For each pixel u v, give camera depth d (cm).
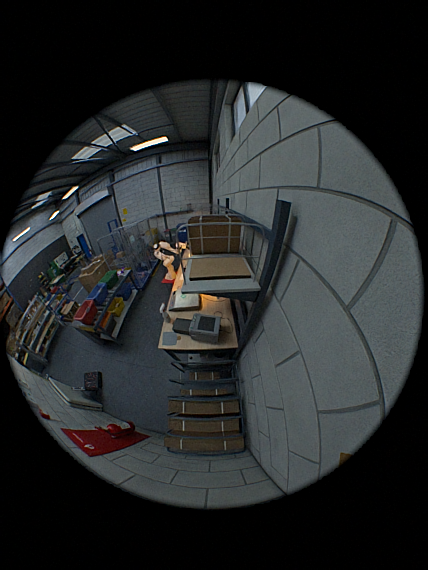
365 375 6.2
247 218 59.8
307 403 20.0
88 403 64.1
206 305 135.9
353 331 12.6
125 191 346.8
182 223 501.1
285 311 41.9
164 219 489.0
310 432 12.0
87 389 79.7
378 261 6.4
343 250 14.7
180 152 273.8
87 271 233.3
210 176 351.9
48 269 275.0
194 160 300.2
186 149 253.7
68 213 292.5
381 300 6.2
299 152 13.0
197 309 132.0
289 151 16.1
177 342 103.6
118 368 146.9
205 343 103.1
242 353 109.9
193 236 66.6
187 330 104.3
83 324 120.0
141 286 275.1
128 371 146.8
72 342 158.9
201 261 64.8
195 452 48.4
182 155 287.2
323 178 11.9
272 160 26.8
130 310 244.8
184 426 63.7
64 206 241.5
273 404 39.8
